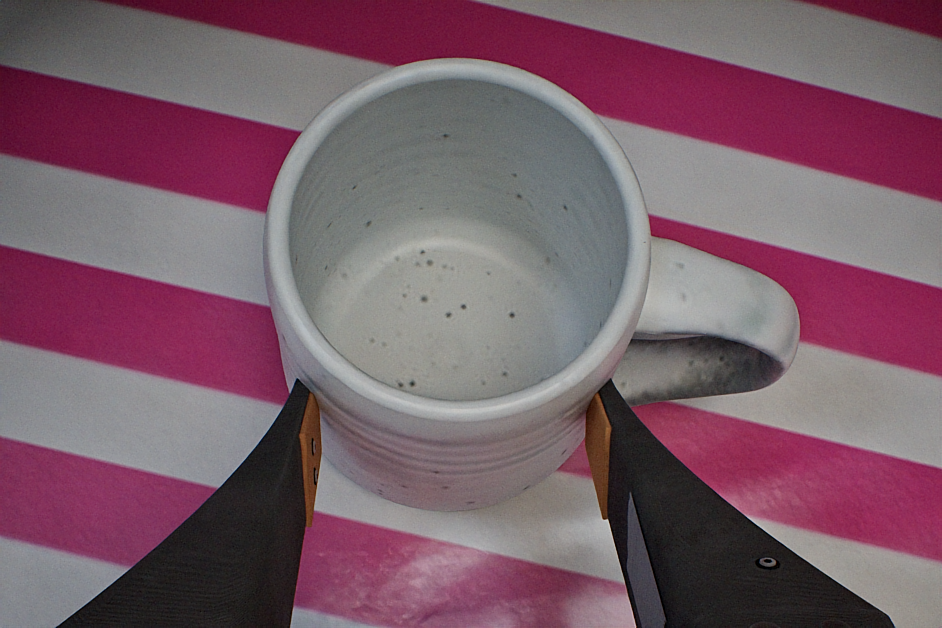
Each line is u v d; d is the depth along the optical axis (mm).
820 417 355
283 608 217
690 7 371
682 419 352
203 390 346
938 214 366
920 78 372
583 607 343
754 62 370
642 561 215
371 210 322
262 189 355
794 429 354
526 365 344
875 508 352
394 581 341
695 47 369
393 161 299
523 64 365
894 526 352
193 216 353
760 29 371
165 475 342
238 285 350
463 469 285
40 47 357
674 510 214
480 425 251
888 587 349
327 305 341
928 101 371
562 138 271
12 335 345
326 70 361
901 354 359
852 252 363
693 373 318
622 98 365
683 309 264
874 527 351
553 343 345
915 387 358
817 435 354
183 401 345
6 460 340
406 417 250
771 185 364
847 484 353
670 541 204
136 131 355
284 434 248
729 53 370
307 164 255
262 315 350
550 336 345
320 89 360
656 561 205
